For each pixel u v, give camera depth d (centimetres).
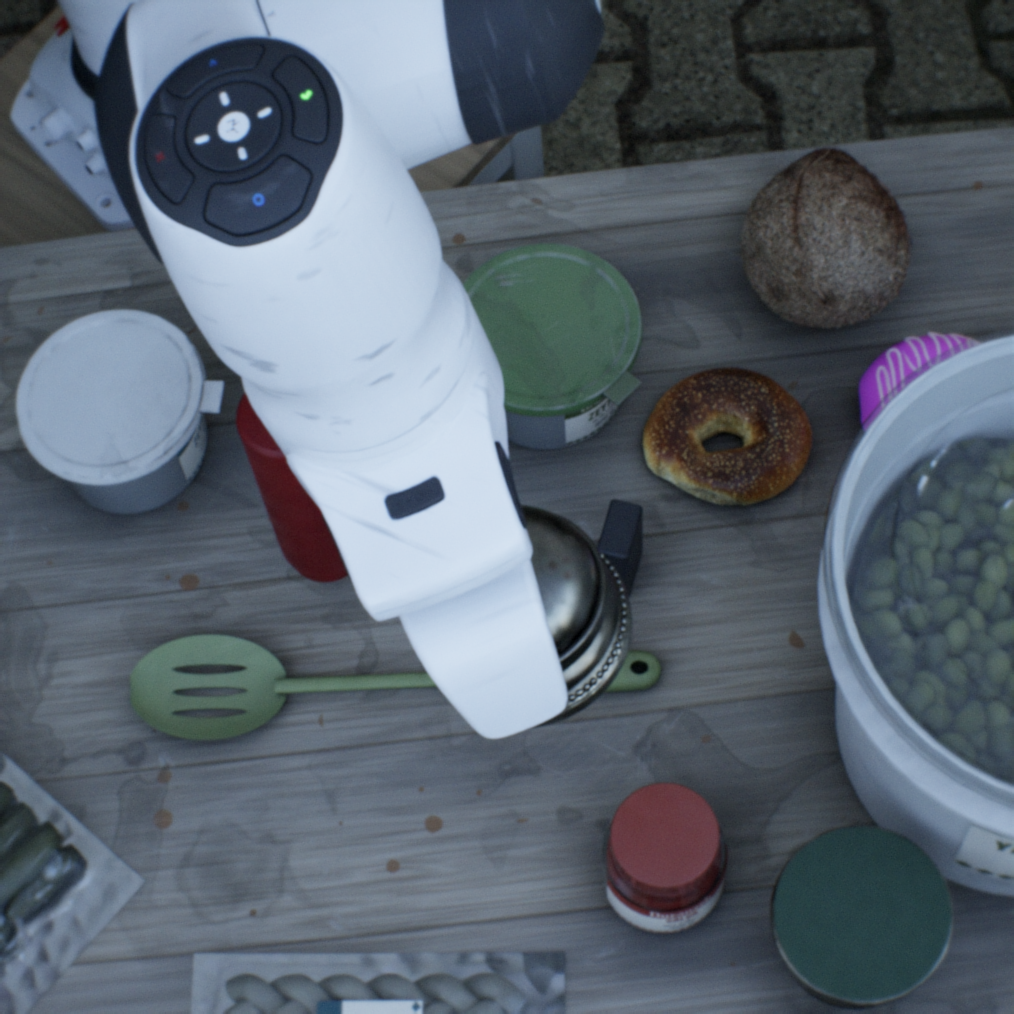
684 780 118.7
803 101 218.7
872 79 220.1
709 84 220.5
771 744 119.4
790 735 119.6
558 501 127.8
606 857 111.7
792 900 105.6
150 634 125.1
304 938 115.5
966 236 135.4
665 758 119.4
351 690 121.6
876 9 224.8
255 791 119.9
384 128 69.0
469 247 137.2
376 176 62.1
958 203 136.7
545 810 118.4
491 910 115.7
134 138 62.1
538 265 127.3
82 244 139.3
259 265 61.0
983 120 216.4
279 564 126.9
